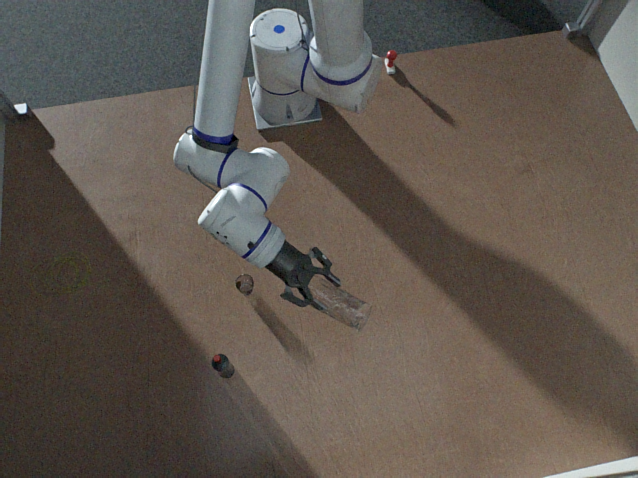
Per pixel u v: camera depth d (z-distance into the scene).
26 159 1.635
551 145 1.670
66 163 1.630
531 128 1.695
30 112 1.690
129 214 1.563
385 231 1.549
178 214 1.565
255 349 1.410
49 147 1.652
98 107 1.713
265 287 1.478
